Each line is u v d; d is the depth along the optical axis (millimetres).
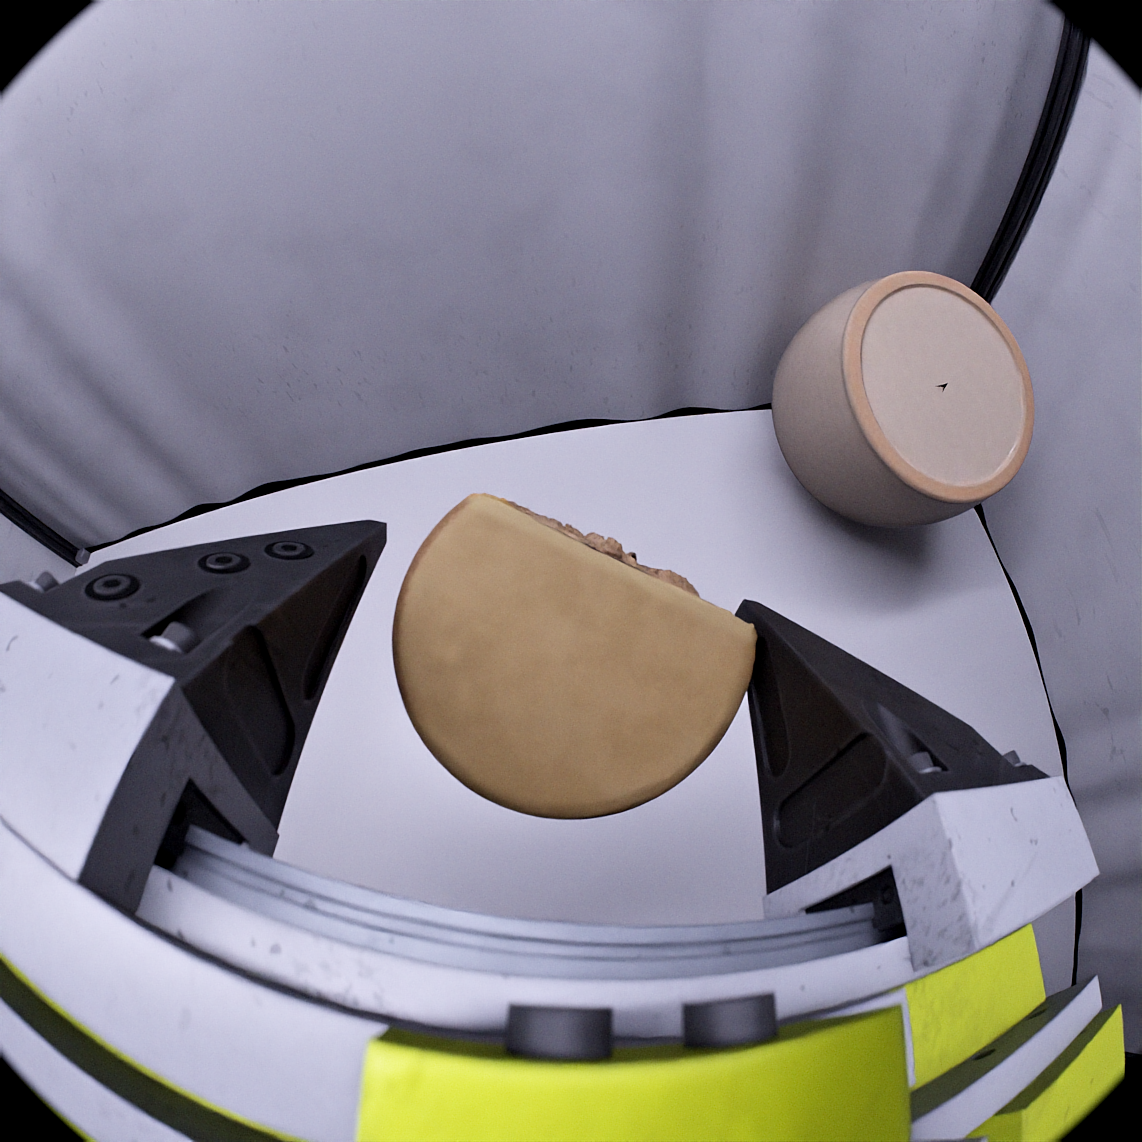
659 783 85
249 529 465
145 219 180
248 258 251
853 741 58
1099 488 247
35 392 242
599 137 229
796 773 69
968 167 206
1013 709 331
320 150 198
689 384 468
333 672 391
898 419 249
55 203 121
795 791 68
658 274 335
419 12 126
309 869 315
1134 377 174
